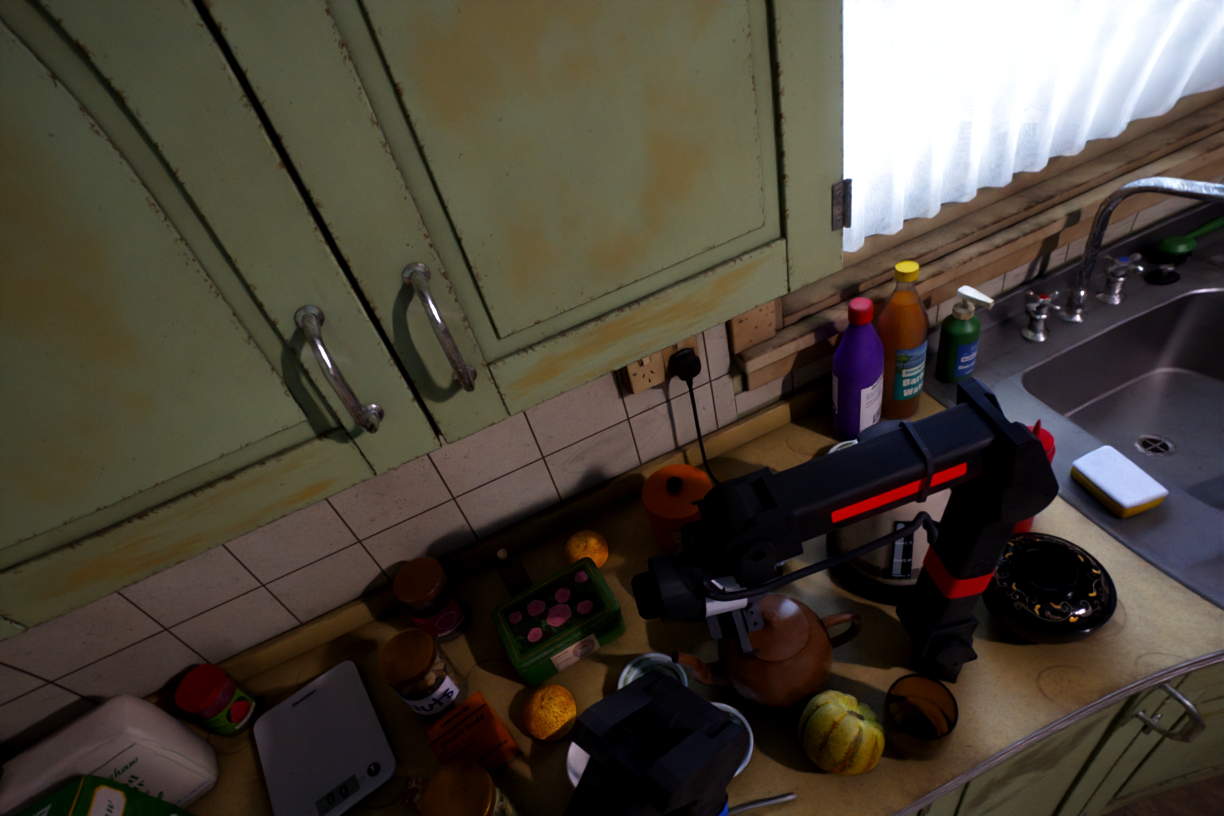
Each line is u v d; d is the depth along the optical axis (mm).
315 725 989
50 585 528
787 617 832
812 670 812
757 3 476
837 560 600
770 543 579
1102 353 1258
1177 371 1336
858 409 1102
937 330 1241
